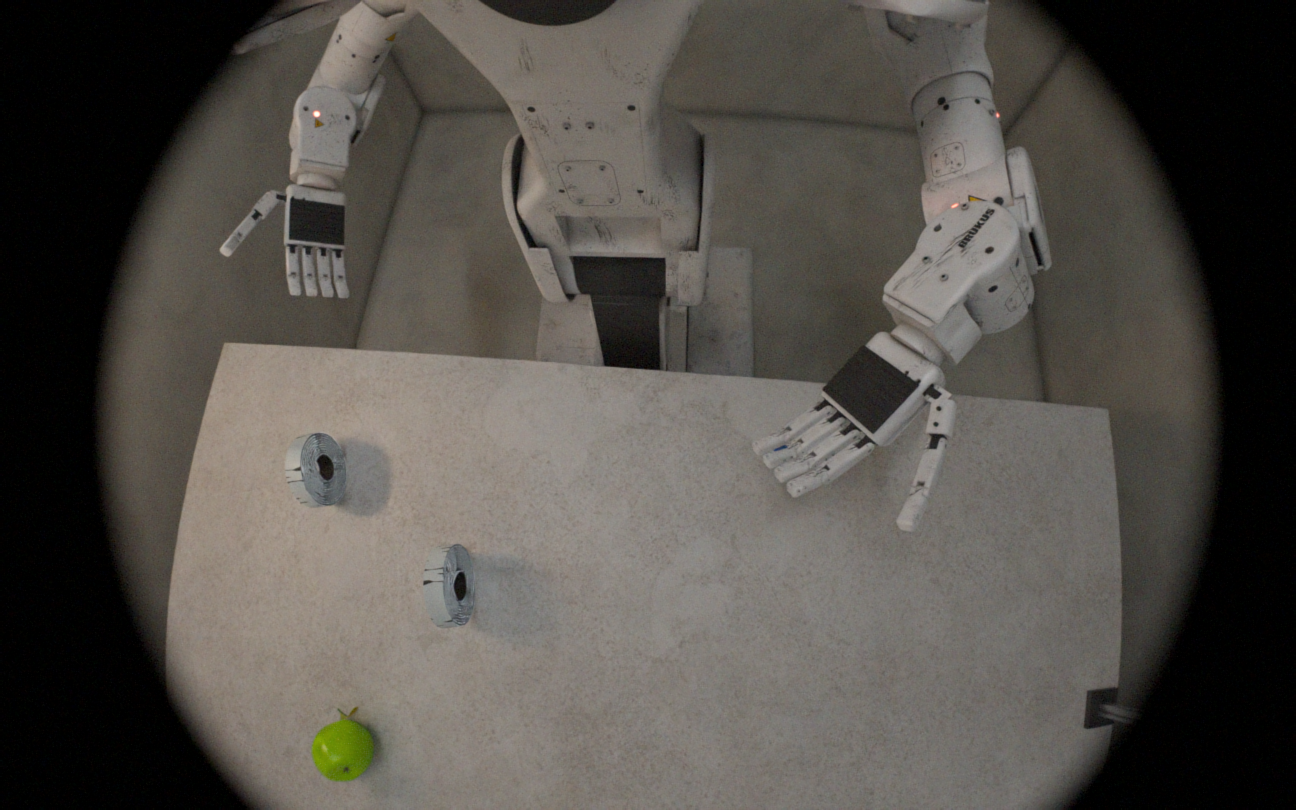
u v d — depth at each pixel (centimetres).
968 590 68.0
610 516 71.9
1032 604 67.1
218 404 77.7
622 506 72.2
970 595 67.8
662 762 63.5
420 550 71.2
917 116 45.0
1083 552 68.6
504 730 64.9
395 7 51.1
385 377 78.0
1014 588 67.8
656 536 71.0
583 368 77.6
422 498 73.1
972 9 24.5
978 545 69.5
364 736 61.1
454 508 72.6
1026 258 39.5
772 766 63.0
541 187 44.8
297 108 55.7
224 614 69.0
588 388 76.8
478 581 70.0
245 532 72.2
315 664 67.2
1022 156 37.6
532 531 71.6
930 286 38.5
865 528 70.6
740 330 113.7
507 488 73.2
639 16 26.3
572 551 70.8
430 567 60.9
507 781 63.1
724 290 116.3
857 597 68.3
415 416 76.3
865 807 61.1
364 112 63.4
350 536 71.8
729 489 72.5
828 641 66.9
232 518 72.8
